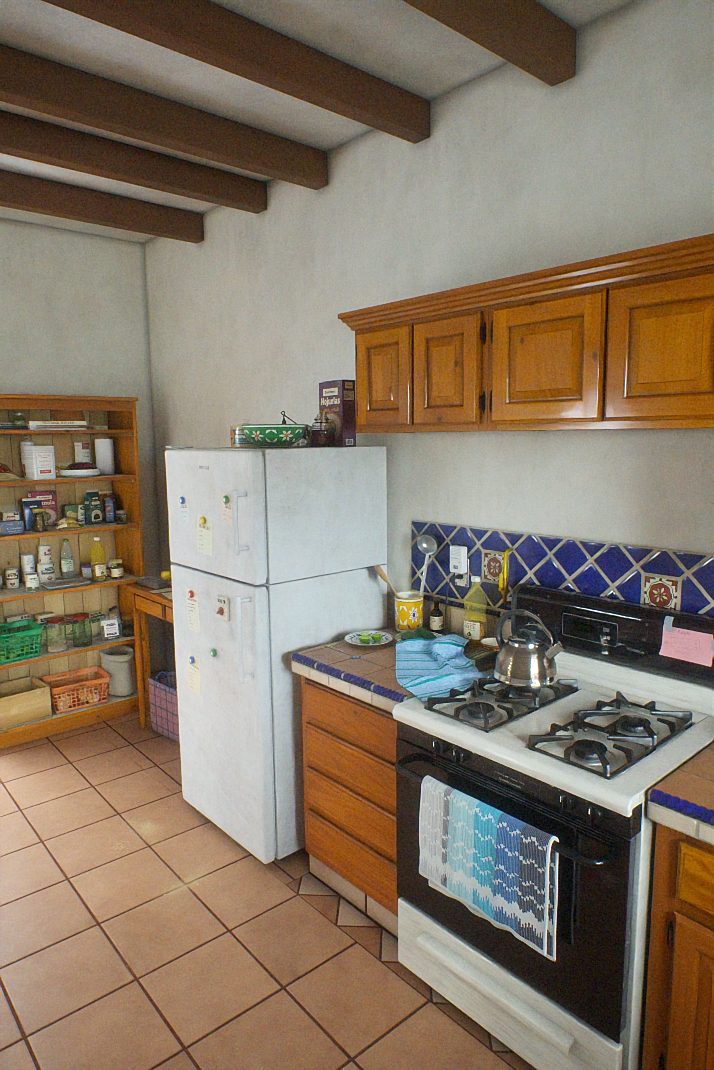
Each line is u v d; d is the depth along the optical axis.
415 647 2.597
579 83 2.187
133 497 4.290
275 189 3.423
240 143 2.813
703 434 2.015
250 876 2.725
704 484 2.027
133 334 4.553
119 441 4.364
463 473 2.708
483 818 1.779
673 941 1.583
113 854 2.876
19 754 3.801
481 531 2.659
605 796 1.572
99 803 3.282
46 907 2.551
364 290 3.020
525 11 1.996
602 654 2.207
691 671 1.996
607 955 1.625
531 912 1.695
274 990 2.157
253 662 2.634
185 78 2.451
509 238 2.441
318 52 2.279
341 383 2.840
